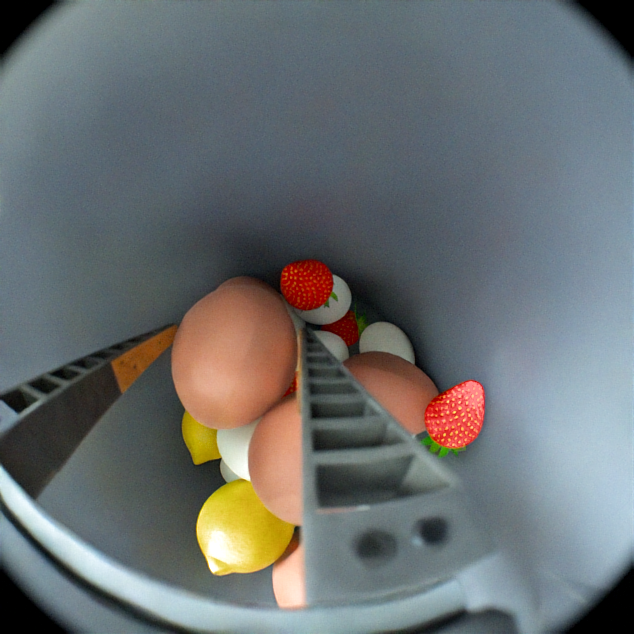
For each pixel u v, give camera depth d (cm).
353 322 19.2
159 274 12.2
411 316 16.0
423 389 11.8
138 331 13.4
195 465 16.1
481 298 7.9
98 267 8.2
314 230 12.3
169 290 14.0
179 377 7.7
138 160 5.3
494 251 5.7
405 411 11.2
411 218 7.7
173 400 17.4
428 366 16.5
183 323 8.2
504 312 7.0
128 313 11.9
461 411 8.8
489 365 9.2
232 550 6.5
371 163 6.0
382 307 19.6
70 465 6.6
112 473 9.3
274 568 7.5
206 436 14.7
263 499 6.3
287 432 7.3
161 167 6.1
